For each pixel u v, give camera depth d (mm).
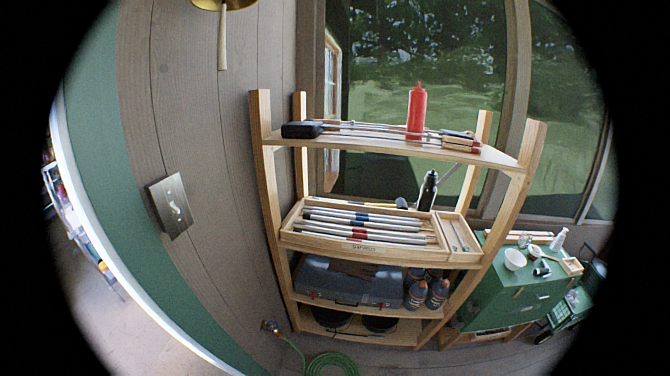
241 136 526
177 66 260
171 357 725
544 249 653
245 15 393
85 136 116
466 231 714
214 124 409
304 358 954
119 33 118
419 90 485
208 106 376
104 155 153
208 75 349
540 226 799
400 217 824
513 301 561
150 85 218
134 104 197
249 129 560
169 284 279
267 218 665
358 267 950
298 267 1080
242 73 466
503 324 651
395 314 785
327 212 860
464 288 639
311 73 812
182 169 333
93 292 830
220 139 440
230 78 425
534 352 586
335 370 881
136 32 147
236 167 524
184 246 345
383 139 555
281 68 680
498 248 509
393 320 1013
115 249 173
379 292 811
